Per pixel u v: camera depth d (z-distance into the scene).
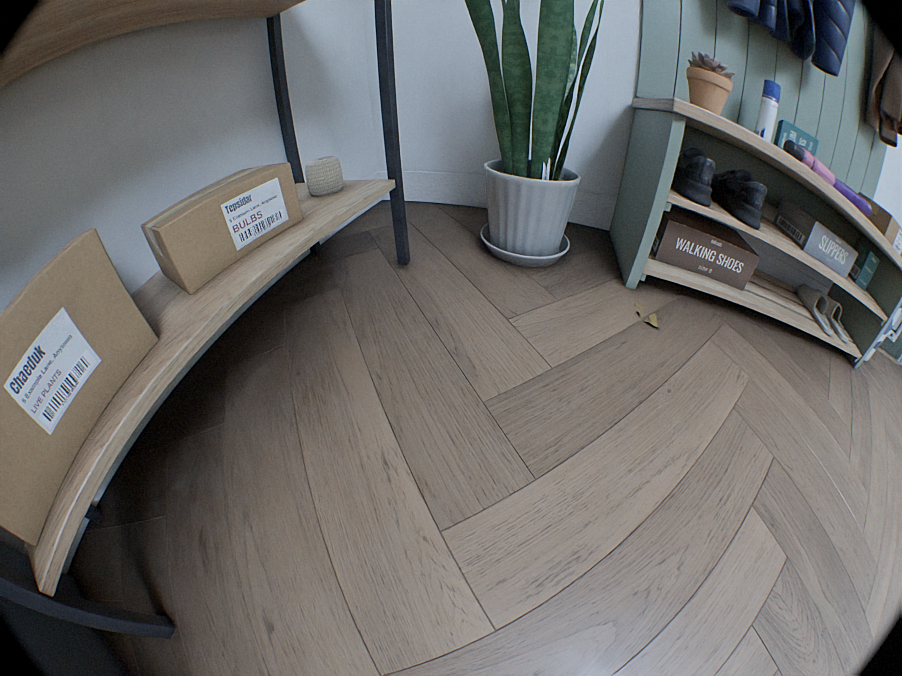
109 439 0.140
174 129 0.307
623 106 0.621
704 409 0.399
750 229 0.423
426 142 0.911
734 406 0.393
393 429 0.410
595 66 0.567
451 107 0.800
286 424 0.410
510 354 0.510
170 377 0.213
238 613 0.199
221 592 0.213
